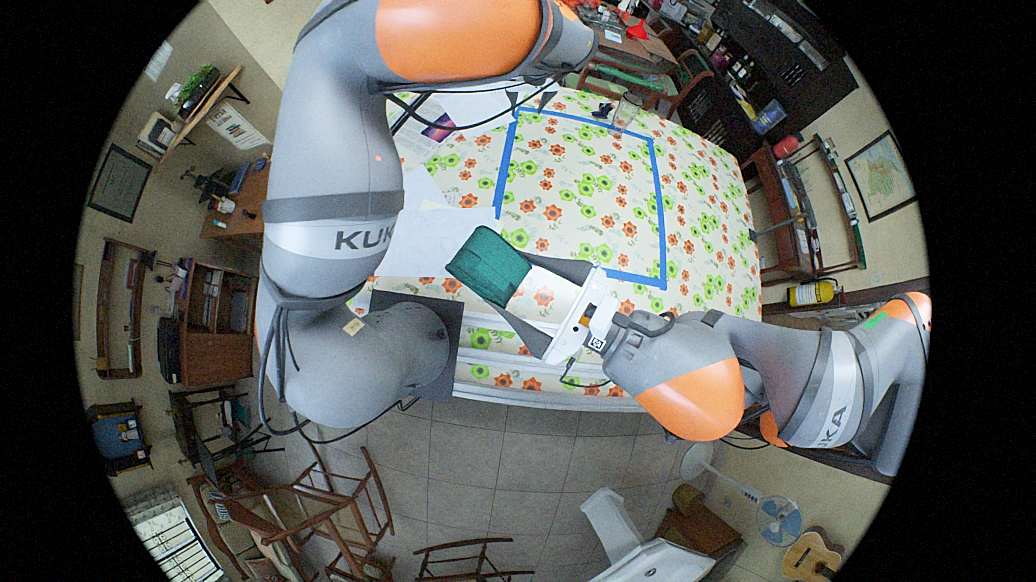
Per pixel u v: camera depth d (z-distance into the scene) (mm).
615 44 787
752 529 573
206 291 982
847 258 376
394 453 1332
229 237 830
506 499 1305
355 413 251
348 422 251
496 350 697
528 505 1300
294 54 77
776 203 771
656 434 1340
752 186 1191
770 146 708
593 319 223
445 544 1237
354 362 250
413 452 1335
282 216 126
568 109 779
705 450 1282
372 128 147
